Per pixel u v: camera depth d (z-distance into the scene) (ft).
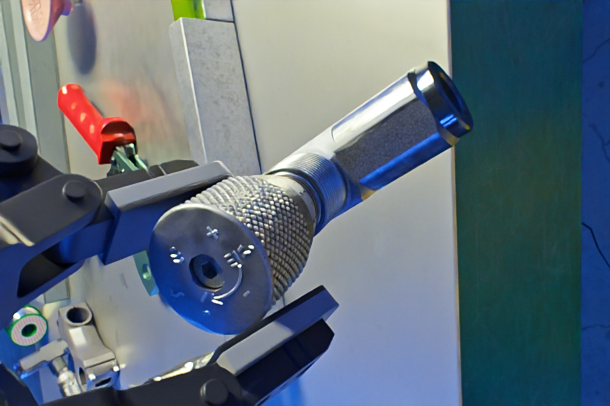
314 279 1.320
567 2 1.307
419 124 0.528
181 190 0.443
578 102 1.388
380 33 1.063
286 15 1.257
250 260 0.385
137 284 2.121
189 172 0.461
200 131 1.307
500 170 1.131
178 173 0.454
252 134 1.404
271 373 0.386
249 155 1.391
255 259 0.383
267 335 0.389
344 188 0.573
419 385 1.120
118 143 1.902
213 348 1.744
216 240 0.391
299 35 1.234
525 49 1.175
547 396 1.362
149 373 2.161
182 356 1.919
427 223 1.046
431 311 1.069
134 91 1.895
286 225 0.419
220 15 1.374
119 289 2.267
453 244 1.009
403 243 1.097
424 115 0.523
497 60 1.096
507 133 1.142
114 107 2.039
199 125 1.307
